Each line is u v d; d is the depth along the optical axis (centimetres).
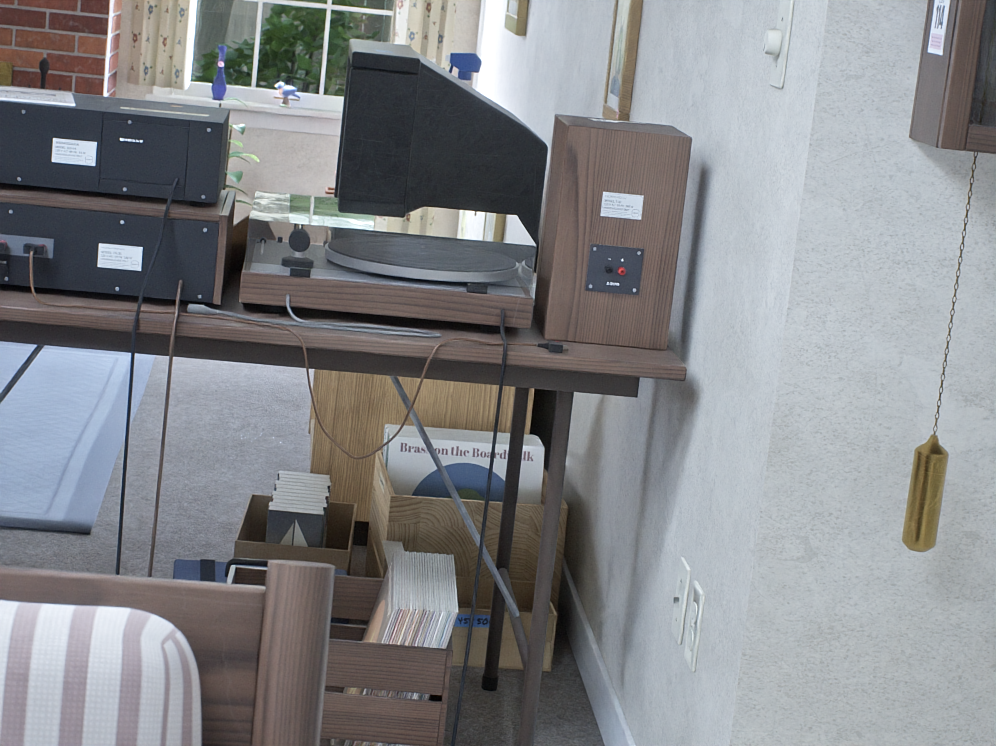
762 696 281.2
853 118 267.4
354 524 456.4
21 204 316.6
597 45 473.3
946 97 254.1
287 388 629.7
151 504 493.0
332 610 365.3
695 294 333.5
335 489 473.1
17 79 766.4
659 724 331.7
